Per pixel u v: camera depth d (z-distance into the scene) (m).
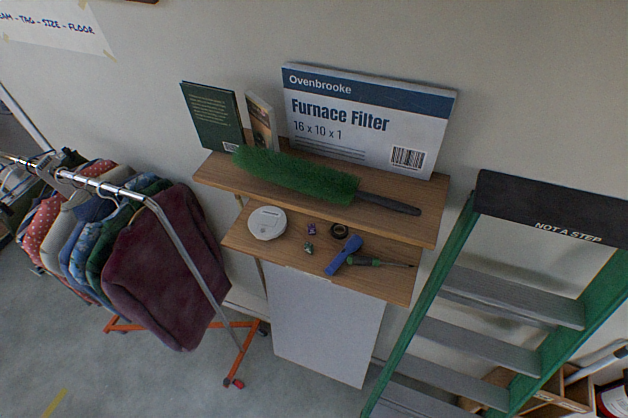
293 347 2.176
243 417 2.139
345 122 0.882
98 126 1.410
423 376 1.427
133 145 1.419
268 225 1.215
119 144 1.454
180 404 2.196
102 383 2.290
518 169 0.849
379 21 0.714
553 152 0.784
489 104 0.757
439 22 0.675
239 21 0.831
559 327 1.100
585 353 1.329
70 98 1.336
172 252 1.460
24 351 2.438
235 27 0.847
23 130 3.303
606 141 0.725
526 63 0.672
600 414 1.397
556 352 1.077
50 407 2.213
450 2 0.644
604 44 0.606
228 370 2.311
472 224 0.876
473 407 1.826
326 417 2.123
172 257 1.471
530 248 1.029
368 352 1.863
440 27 0.681
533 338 1.386
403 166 0.919
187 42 0.934
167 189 1.323
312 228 1.203
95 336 2.486
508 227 1.000
